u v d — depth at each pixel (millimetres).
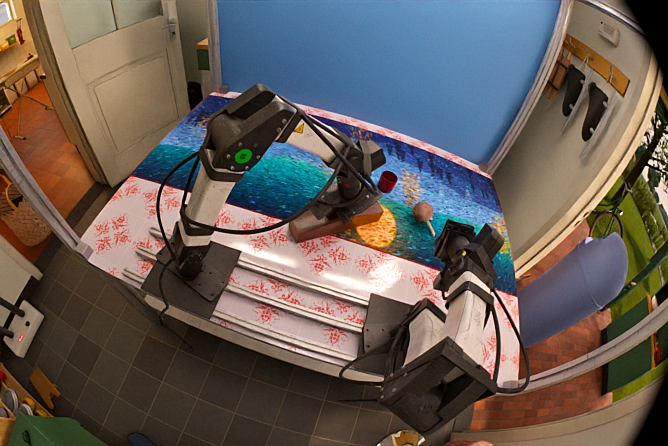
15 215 1373
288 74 1075
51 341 1259
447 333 287
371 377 1016
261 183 873
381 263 710
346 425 1075
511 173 1178
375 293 659
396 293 657
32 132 2601
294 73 1061
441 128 967
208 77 1811
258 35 964
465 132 918
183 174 897
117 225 775
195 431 1063
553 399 850
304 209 397
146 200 833
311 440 1040
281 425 1092
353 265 707
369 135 1054
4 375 1010
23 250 1616
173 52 1631
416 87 885
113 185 1952
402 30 728
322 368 1052
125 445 977
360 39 830
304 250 734
